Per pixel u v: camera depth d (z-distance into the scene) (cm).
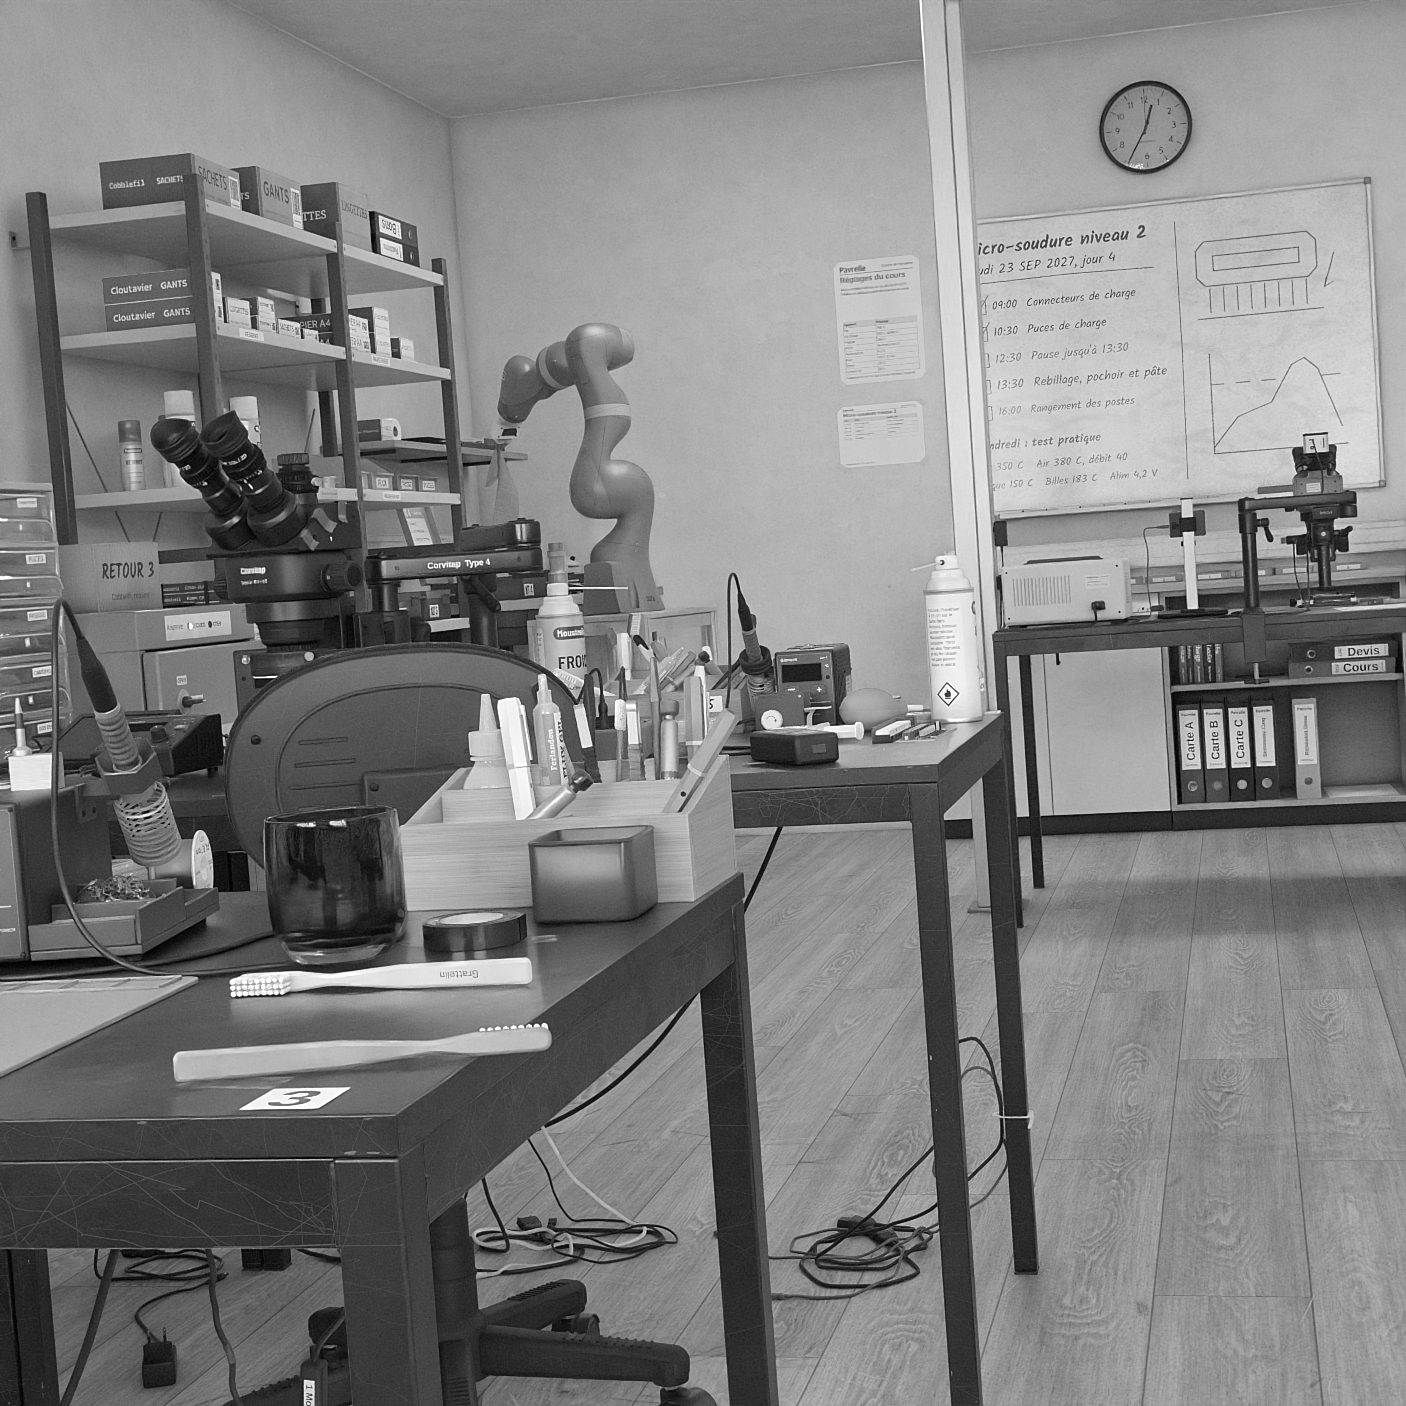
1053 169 750.0
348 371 570.5
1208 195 737.4
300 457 243.6
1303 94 729.9
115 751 143.6
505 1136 106.0
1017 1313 278.8
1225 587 706.7
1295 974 476.5
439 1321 246.9
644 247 784.5
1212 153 737.8
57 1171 96.3
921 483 768.2
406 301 745.9
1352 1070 390.1
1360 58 725.0
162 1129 94.7
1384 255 727.8
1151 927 545.6
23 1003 123.2
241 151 626.6
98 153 546.7
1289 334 735.3
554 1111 113.5
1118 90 743.2
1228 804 711.2
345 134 702.1
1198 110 737.8
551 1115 113.0
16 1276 255.6
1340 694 735.8
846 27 705.2
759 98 771.2
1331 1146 343.6
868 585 775.1
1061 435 754.8
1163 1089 385.8
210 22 612.1
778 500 780.2
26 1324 255.7
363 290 642.8
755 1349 156.3
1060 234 749.9
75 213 503.4
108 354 522.3
